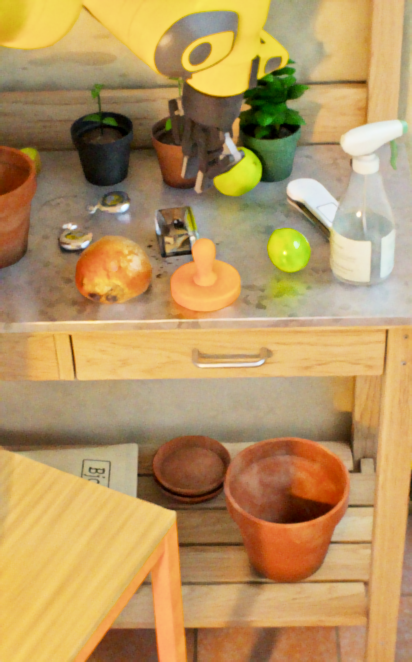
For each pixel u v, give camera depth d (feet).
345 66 6.600
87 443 8.238
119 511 5.453
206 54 4.941
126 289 5.720
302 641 7.846
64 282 5.902
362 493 7.757
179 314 5.700
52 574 5.210
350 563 7.356
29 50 6.572
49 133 6.736
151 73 6.641
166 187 6.453
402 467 6.285
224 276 5.793
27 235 6.015
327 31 6.484
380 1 6.212
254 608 7.142
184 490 7.631
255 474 7.341
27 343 5.870
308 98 6.589
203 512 7.689
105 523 5.405
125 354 5.892
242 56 5.170
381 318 5.648
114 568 5.222
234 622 7.099
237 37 5.076
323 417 8.072
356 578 7.278
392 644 7.114
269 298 5.762
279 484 7.431
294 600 7.173
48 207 6.358
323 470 7.290
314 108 6.623
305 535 6.875
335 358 5.889
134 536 5.346
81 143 6.308
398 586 6.818
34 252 6.083
